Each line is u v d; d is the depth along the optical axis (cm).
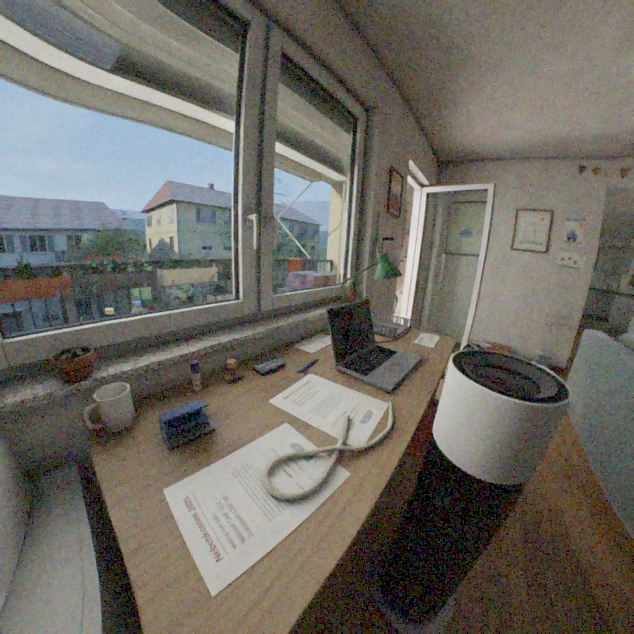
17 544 29.1
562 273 222.8
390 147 159.6
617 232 450.7
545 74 107.9
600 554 69.4
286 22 76.2
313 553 29.0
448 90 144.9
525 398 37.0
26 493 35.3
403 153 181.0
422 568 50.6
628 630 55.0
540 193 222.2
